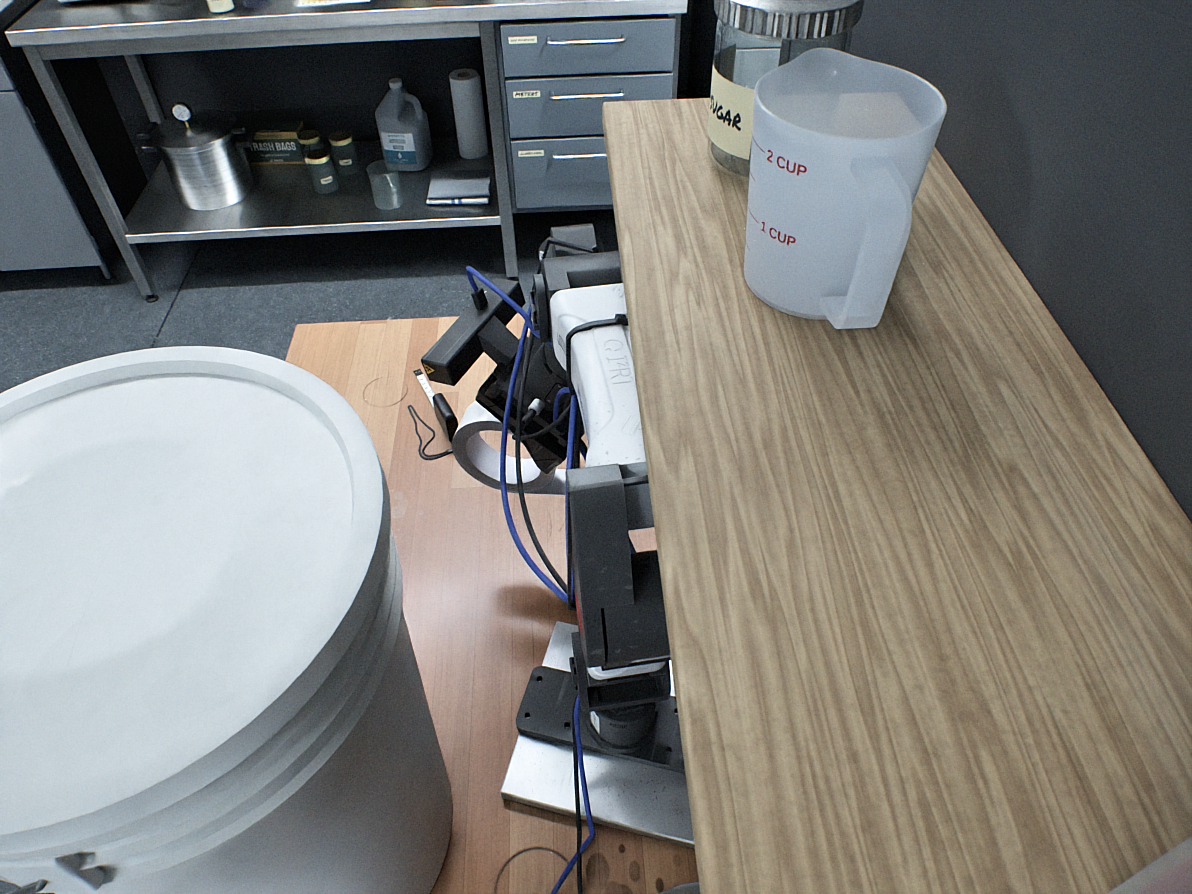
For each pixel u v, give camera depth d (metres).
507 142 2.473
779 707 0.313
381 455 1.085
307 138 2.787
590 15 2.193
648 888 0.725
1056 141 0.457
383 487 0.465
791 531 0.369
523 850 0.748
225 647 0.400
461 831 0.761
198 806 0.382
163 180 2.869
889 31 0.680
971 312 0.472
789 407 0.423
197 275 2.919
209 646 0.401
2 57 2.305
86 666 0.393
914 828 0.282
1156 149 0.379
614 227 3.069
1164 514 0.371
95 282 2.906
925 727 0.306
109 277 2.898
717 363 0.446
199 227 2.654
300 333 1.261
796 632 0.335
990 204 0.534
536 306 0.642
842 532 0.368
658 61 2.296
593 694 0.748
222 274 2.919
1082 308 0.443
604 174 2.538
